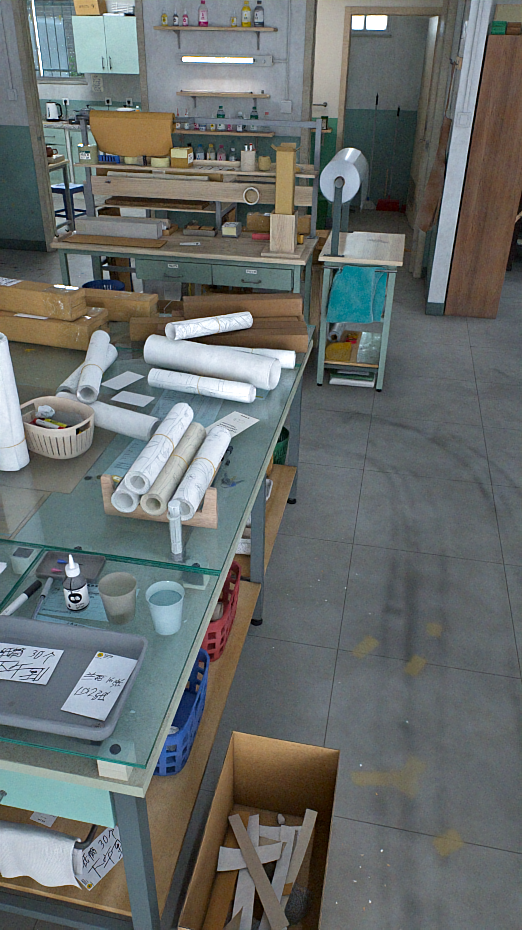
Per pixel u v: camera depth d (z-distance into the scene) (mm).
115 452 1990
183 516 1538
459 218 4961
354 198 8872
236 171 3998
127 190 4341
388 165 8598
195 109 5851
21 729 1187
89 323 2452
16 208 6609
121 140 4076
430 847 1790
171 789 1700
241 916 1524
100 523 1696
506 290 5892
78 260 6518
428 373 4378
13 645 1264
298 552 2818
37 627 1271
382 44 7972
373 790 1924
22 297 2488
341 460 3447
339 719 2124
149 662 1318
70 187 7250
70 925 1474
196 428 1782
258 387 2207
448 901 1678
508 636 2433
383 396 4082
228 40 5545
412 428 3746
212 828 1596
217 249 3981
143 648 1215
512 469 3395
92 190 4386
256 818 1798
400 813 1867
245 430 2114
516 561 2788
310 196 4140
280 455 3277
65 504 1676
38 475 1868
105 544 1545
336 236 3733
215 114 5840
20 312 2524
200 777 1729
